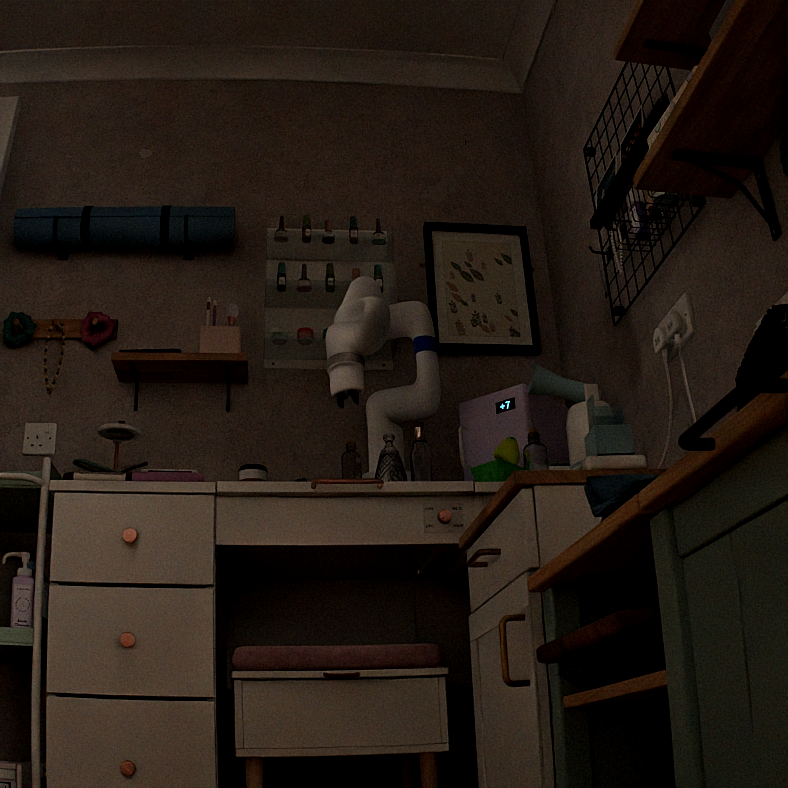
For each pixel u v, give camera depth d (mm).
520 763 1308
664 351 1766
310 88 2749
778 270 1373
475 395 2431
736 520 720
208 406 2313
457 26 2663
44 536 1713
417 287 2529
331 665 1661
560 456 2077
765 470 676
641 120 1840
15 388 2252
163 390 2311
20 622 1689
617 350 2082
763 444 680
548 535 1322
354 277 2390
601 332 2187
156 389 2309
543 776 1192
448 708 2113
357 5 2559
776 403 613
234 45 2681
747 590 703
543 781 1188
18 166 2503
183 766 1521
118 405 2278
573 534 1328
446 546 1846
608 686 982
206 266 2462
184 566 1660
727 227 1541
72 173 2518
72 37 2562
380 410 2077
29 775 1619
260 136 2652
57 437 2222
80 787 1475
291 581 2117
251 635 2055
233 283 2454
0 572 2071
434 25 2656
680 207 1692
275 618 2079
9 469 2171
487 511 1506
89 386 2285
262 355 2387
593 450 1417
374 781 2023
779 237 1366
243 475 1967
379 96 2773
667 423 1806
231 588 2090
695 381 1680
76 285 2386
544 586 1199
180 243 2397
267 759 2007
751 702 683
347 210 2593
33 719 1573
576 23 2310
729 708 718
